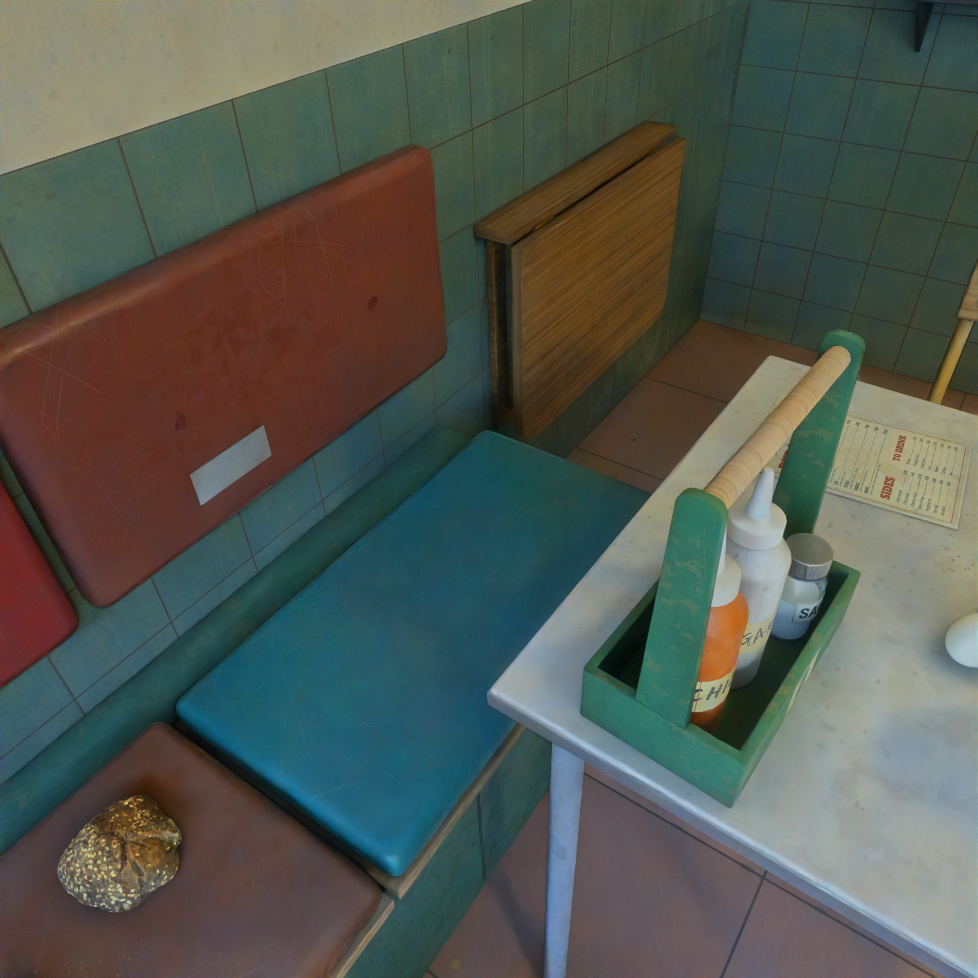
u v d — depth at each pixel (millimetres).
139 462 892
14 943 775
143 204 846
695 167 2096
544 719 628
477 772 924
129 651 1054
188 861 830
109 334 806
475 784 938
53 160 754
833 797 572
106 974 752
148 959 761
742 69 2097
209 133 881
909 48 1867
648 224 1725
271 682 998
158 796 886
